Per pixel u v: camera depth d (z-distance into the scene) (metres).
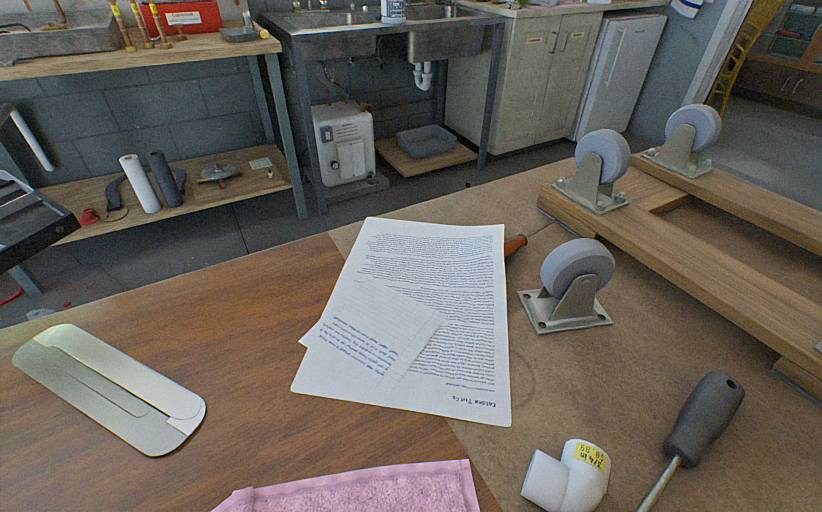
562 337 0.424
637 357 0.406
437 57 1.969
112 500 0.295
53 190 1.814
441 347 0.411
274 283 0.480
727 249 0.550
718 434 0.322
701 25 2.393
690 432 0.320
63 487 0.301
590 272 0.405
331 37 1.601
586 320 0.439
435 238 0.558
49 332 0.412
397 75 2.474
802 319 0.393
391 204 2.161
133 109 1.882
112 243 1.855
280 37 2.027
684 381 0.384
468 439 0.337
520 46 2.096
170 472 0.311
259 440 0.331
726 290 0.424
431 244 0.547
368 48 1.789
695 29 2.426
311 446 0.328
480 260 0.499
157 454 0.318
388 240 0.553
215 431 0.337
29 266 1.720
